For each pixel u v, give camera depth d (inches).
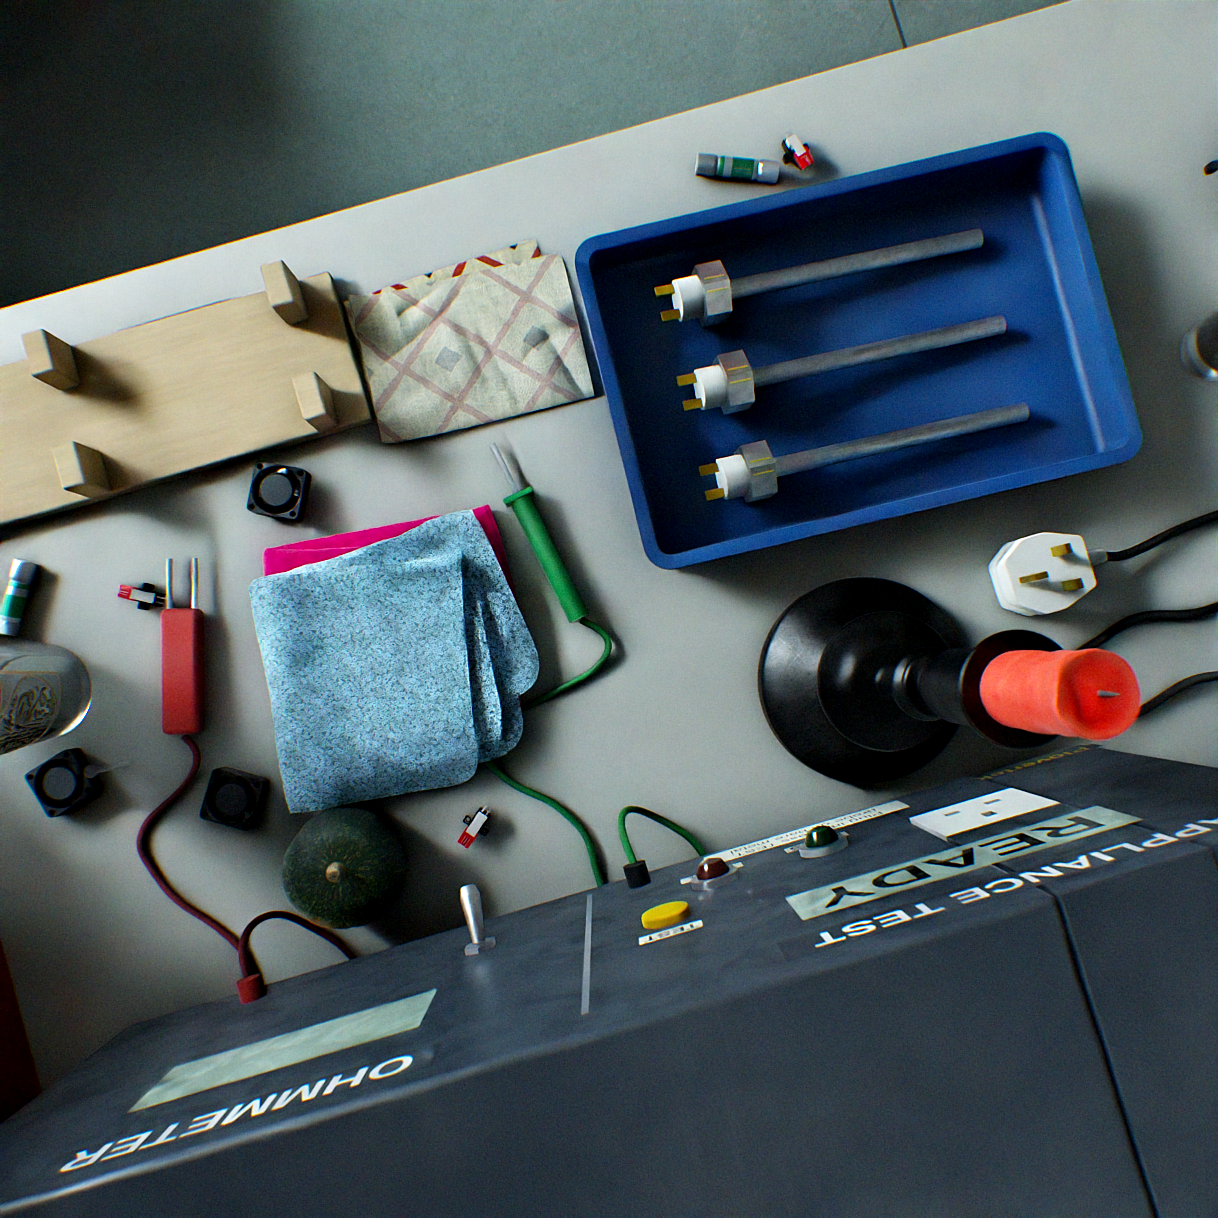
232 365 25.15
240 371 25.14
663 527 25.32
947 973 14.49
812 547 25.41
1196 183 25.77
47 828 25.15
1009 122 25.85
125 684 25.30
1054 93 25.87
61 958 25.02
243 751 25.22
